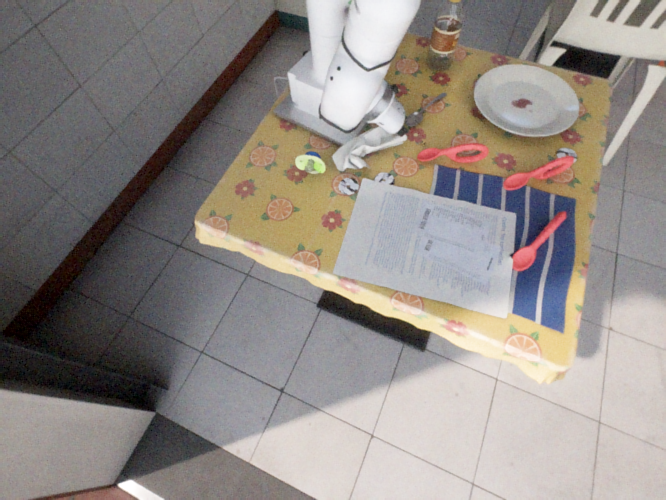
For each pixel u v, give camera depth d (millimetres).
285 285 1450
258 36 2073
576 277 637
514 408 1224
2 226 1172
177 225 1592
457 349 1317
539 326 600
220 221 711
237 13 1846
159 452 1195
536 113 810
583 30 1323
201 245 1544
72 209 1377
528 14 2209
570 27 1335
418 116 819
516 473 1140
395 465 1159
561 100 820
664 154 1694
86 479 1026
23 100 1104
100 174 1437
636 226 1525
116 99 1389
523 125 795
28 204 1223
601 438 1176
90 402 935
